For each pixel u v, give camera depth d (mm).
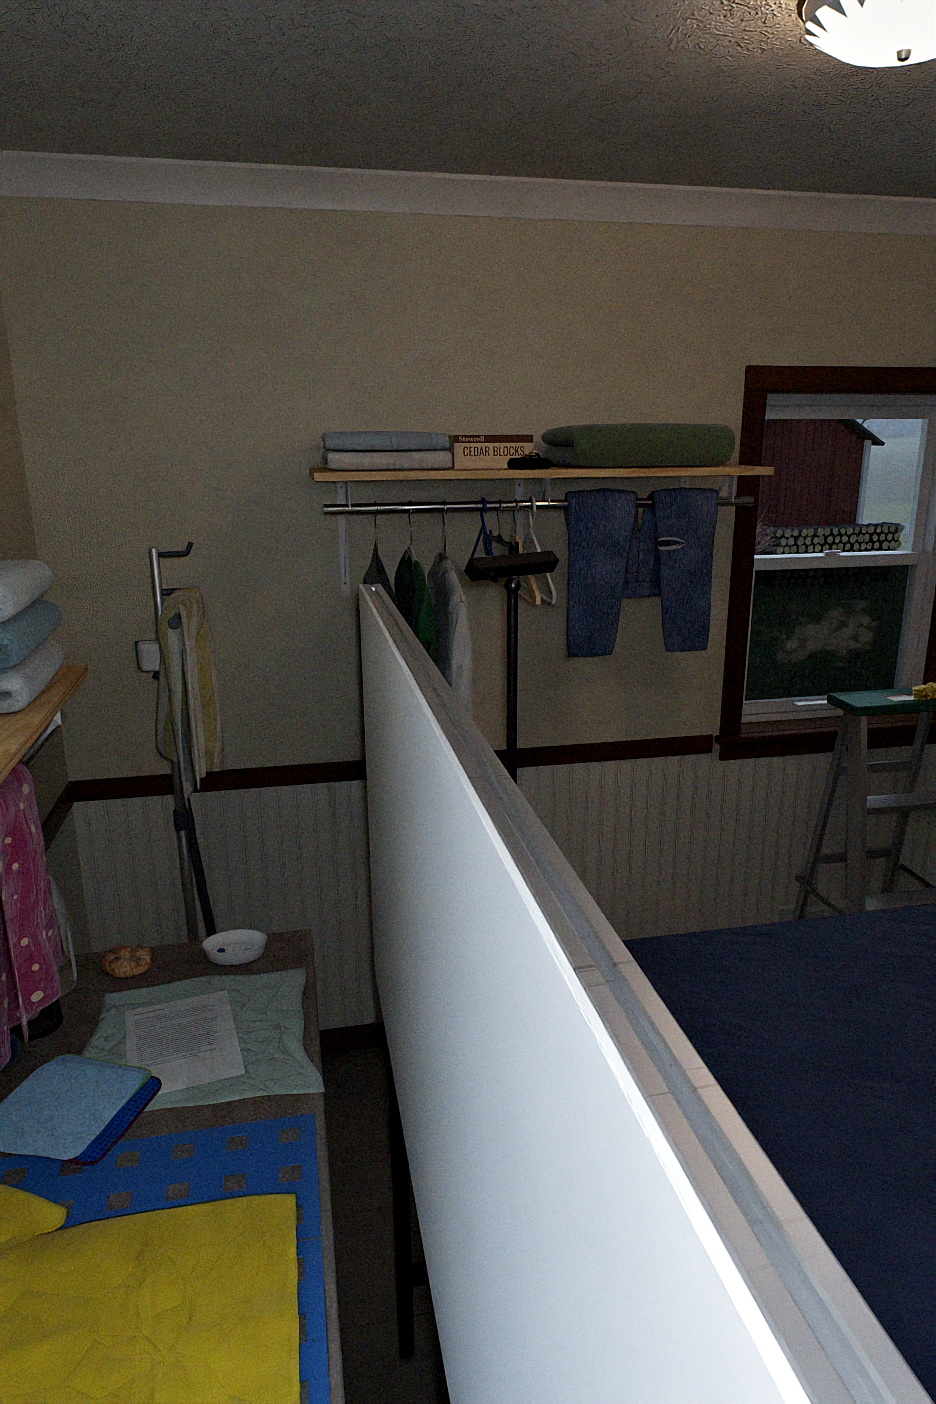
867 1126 1297
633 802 2842
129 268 2170
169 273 2190
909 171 2205
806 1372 233
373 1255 2151
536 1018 460
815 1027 1515
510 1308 576
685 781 2859
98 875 2559
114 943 2623
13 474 2140
